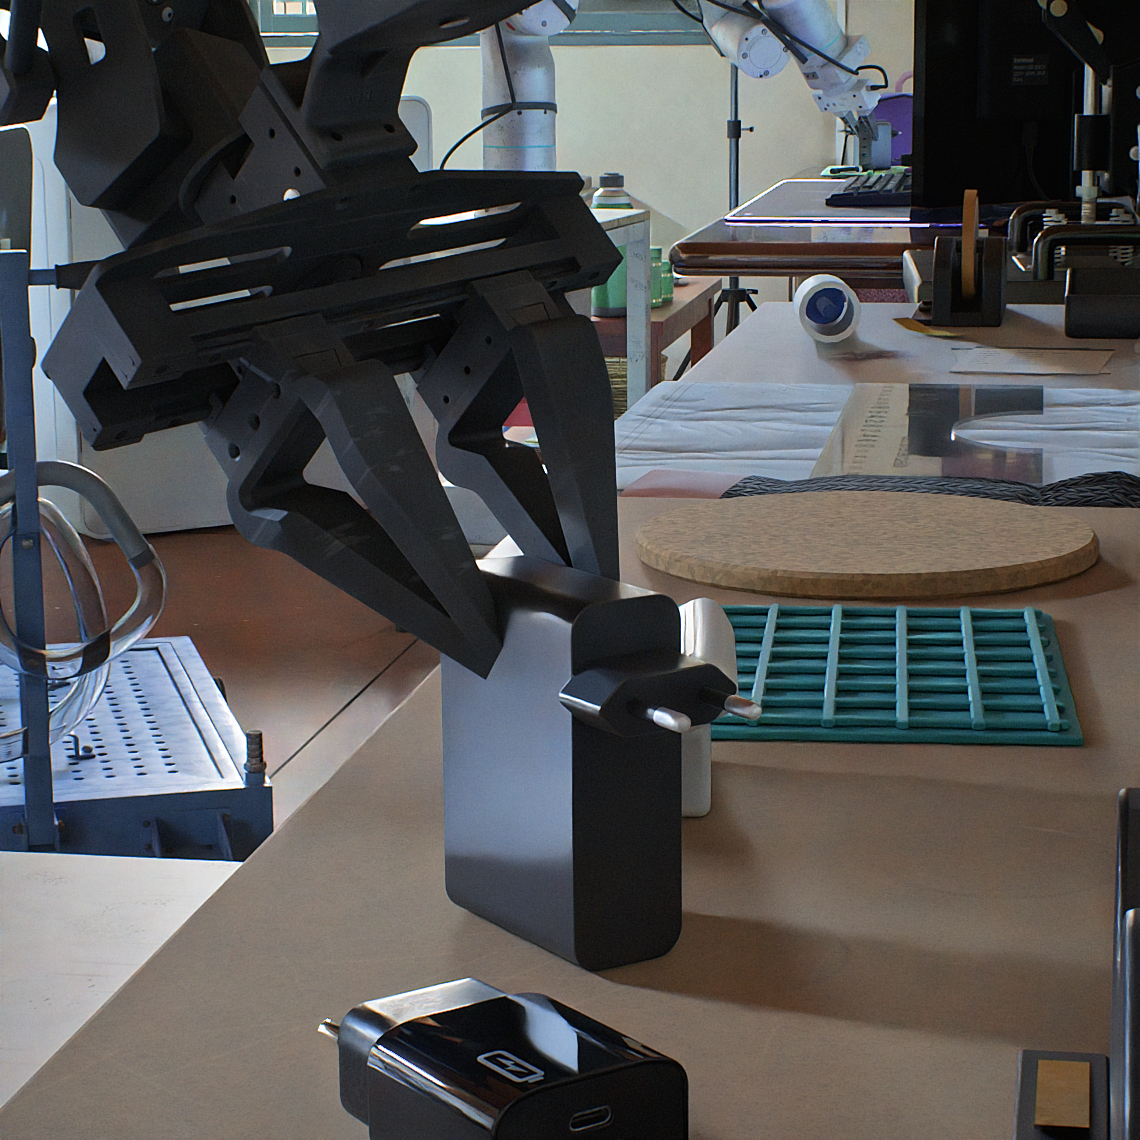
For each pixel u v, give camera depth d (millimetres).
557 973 633
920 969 633
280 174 664
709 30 5009
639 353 4976
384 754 819
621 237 4808
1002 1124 546
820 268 3611
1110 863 710
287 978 631
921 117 3665
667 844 638
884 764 803
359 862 716
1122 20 3830
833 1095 561
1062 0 3006
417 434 639
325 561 650
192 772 3306
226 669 4595
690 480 1430
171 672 3783
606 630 619
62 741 3451
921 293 2911
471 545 4833
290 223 649
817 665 899
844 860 714
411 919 671
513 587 638
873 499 1173
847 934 657
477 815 657
